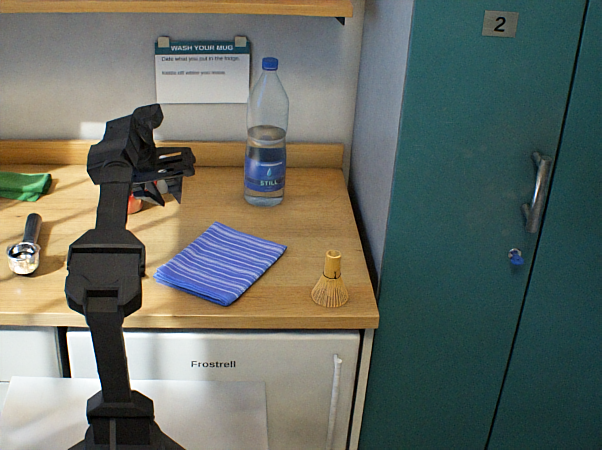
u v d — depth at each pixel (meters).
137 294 1.100
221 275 1.673
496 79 1.508
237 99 2.009
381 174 1.716
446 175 1.601
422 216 1.644
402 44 1.525
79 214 1.857
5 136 2.019
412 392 1.873
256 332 1.636
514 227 1.671
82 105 1.995
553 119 1.555
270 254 1.746
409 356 1.820
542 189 1.560
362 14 1.928
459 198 1.629
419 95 1.515
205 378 1.674
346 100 2.035
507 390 1.893
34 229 1.740
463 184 1.614
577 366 1.873
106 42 1.920
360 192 1.960
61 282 1.640
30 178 1.940
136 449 1.338
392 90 1.613
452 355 1.827
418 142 1.563
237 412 1.543
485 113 1.541
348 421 1.764
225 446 1.469
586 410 1.948
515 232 1.677
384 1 1.688
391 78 1.622
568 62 1.498
